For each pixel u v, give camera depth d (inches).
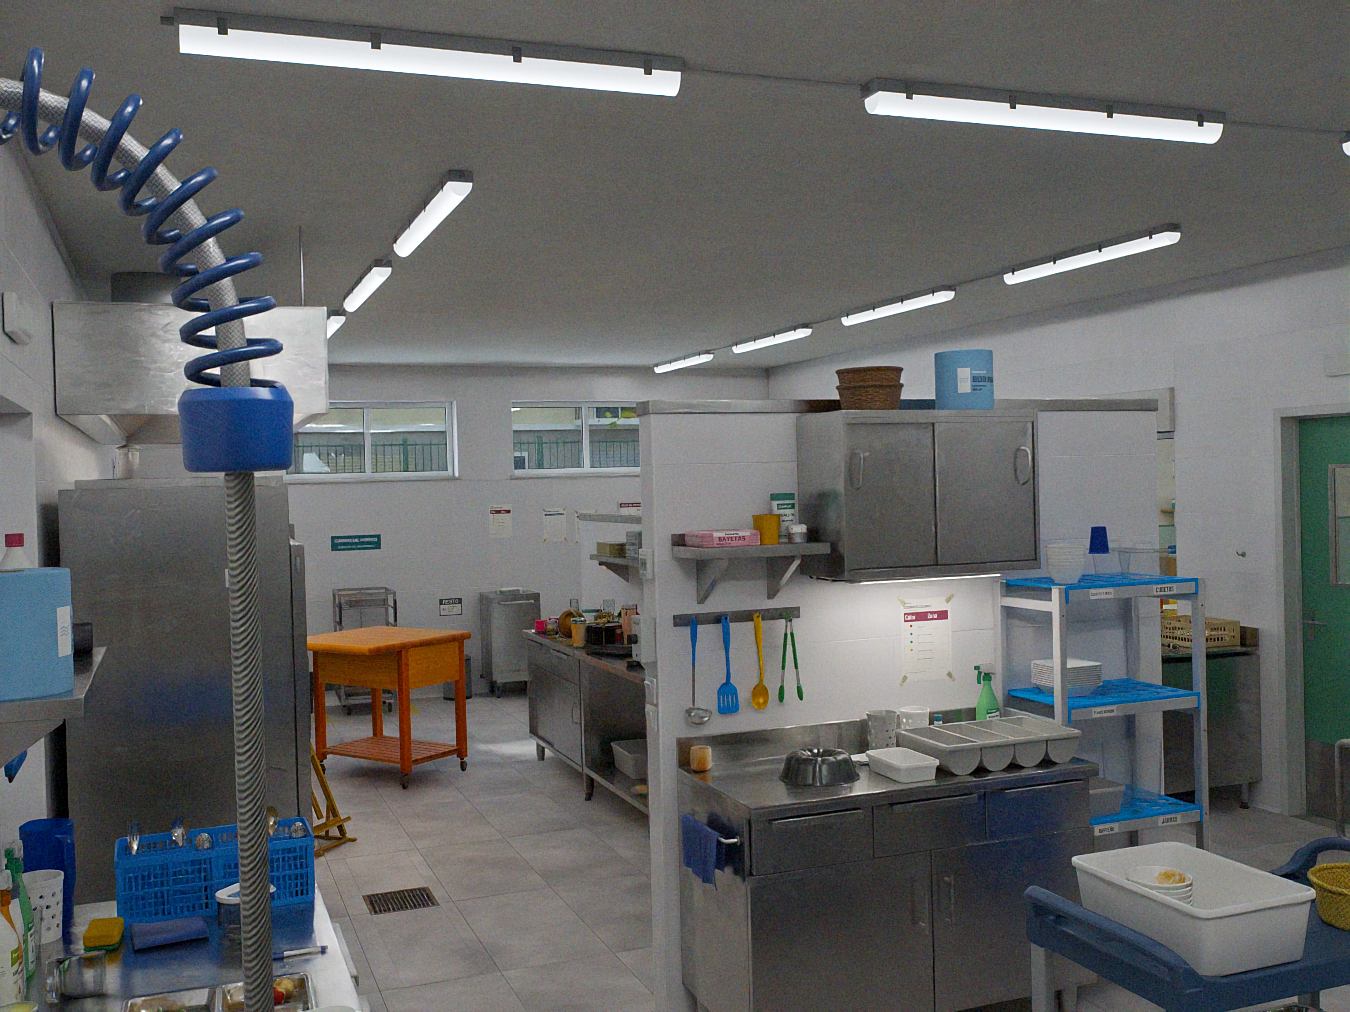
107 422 215.76
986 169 177.72
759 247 232.96
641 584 331.84
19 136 148.88
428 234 212.89
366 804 295.02
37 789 157.11
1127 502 195.58
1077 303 321.45
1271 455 266.02
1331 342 251.41
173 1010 91.55
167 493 167.03
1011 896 161.43
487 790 305.45
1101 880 106.66
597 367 465.18
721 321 340.25
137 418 270.89
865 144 162.60
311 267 241.36
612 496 467.44
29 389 154.31
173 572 167.33
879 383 167.52
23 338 138.39
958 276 273.50
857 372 168.30
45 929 108.46
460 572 447.62
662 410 168.12
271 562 171.70
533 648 331.89
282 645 172.26
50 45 119.20
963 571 169.74
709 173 175.76
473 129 151.01
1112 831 176.15
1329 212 214.61
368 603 411.28
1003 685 185.58
